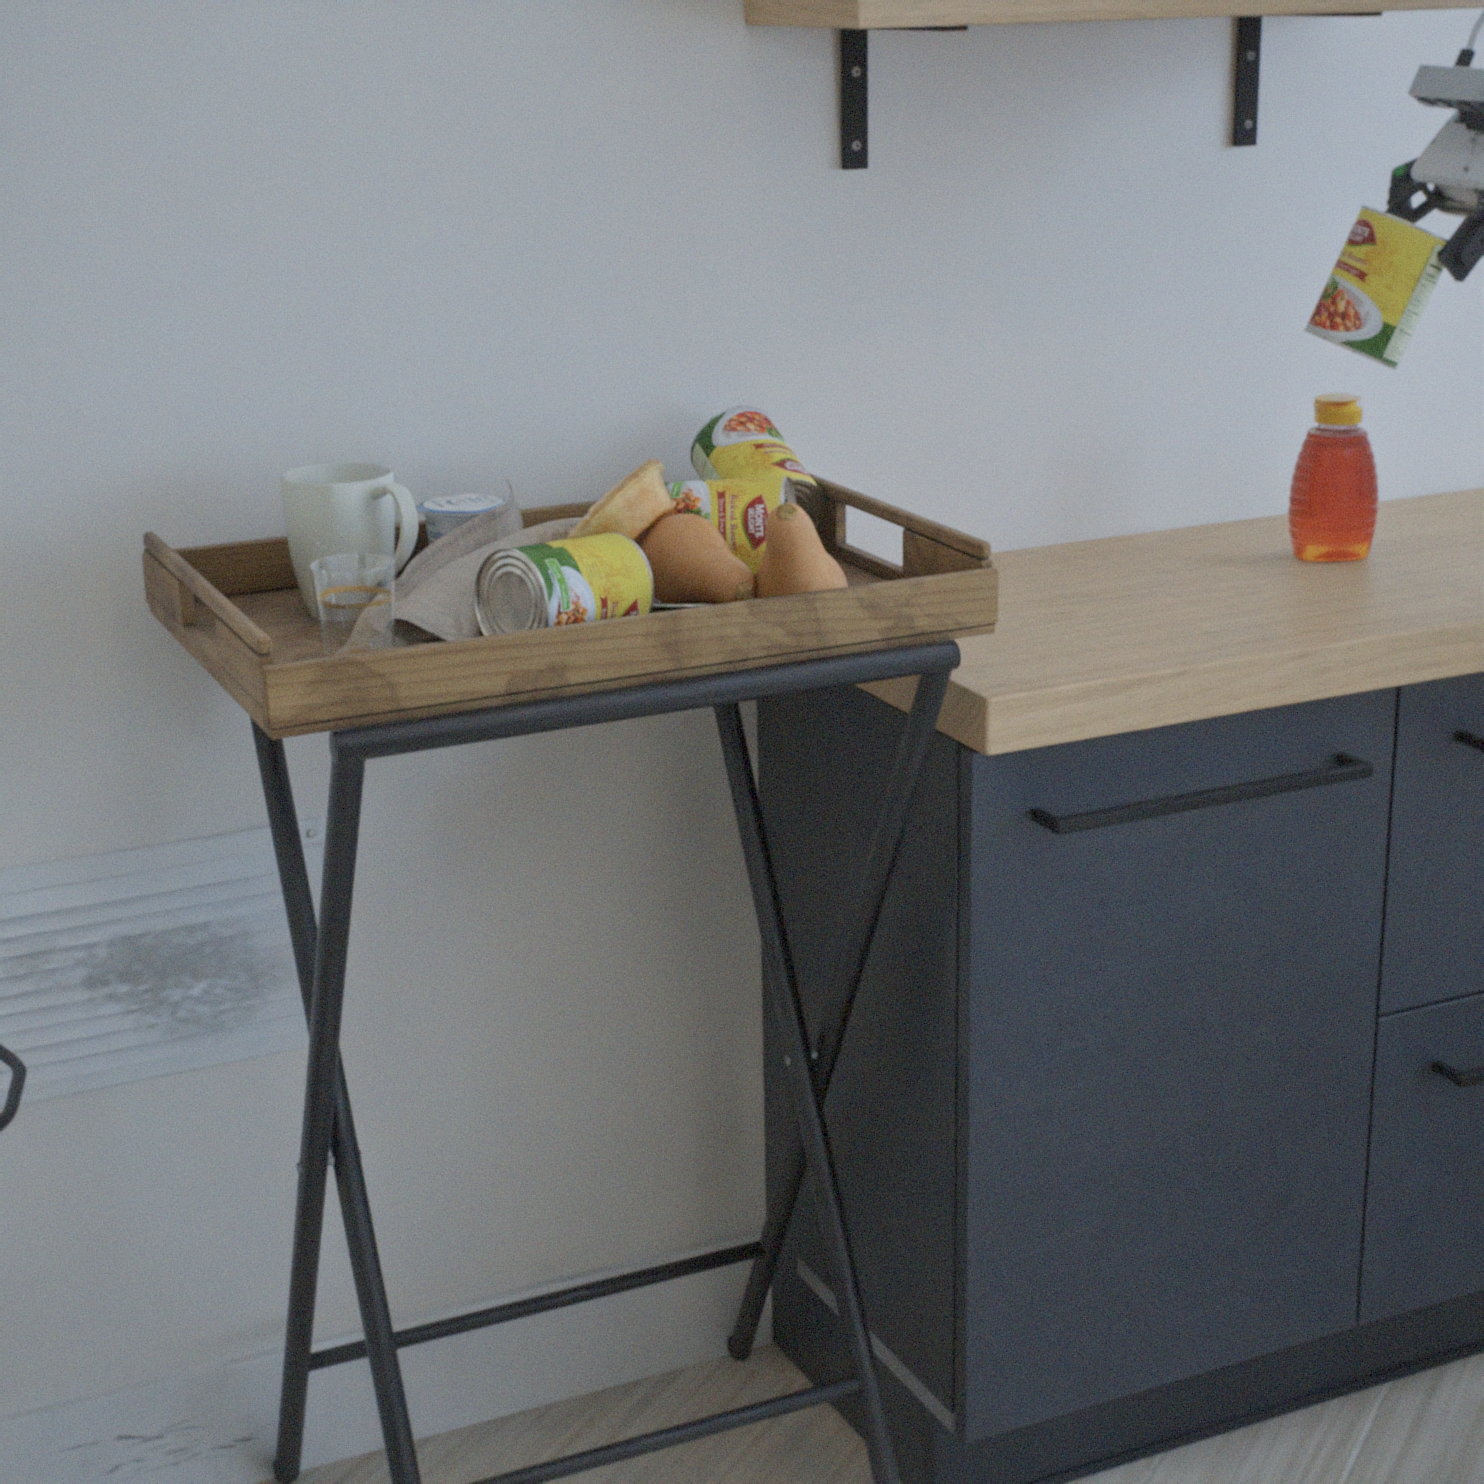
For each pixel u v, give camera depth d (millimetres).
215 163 1840
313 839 2011
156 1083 2018
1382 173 2298
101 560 1884
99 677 1907
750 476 1953
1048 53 2115
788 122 2029
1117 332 2221
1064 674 1840
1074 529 2258
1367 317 1820
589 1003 2173
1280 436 2330
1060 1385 2025
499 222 1946
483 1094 2152
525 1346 2227
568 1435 2206
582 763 2107
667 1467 2156
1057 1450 2111
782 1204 2151
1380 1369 2256
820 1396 1970
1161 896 1931
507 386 1986
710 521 1845
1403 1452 2156
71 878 1933
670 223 2008
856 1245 2135
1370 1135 2101
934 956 1919
